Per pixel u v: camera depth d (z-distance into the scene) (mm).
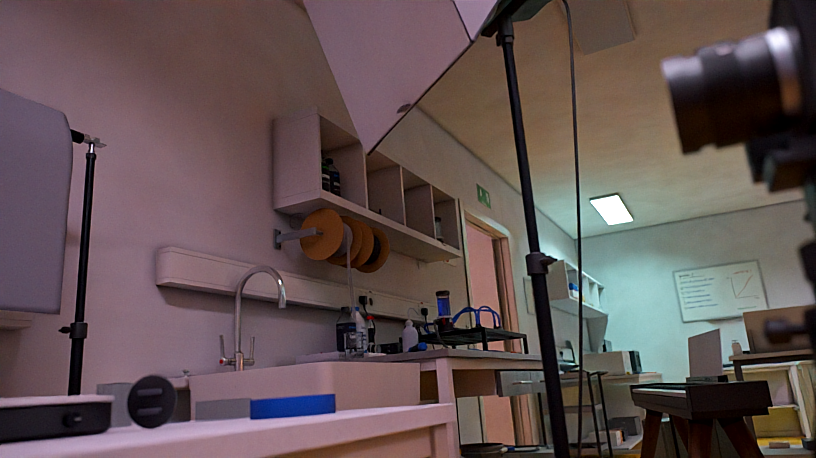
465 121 4283
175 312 1888
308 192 2357
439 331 2848
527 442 4861
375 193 3070
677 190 6294
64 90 1686
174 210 1962
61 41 1707
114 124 1815
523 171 1054
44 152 1297
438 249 3331
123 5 1932
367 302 2773
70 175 1343
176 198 1979
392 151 3530
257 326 2212
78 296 1385
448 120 4246
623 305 7652
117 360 1676
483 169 5061
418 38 915
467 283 4201
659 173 5716
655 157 5286
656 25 3285
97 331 1639
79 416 615
